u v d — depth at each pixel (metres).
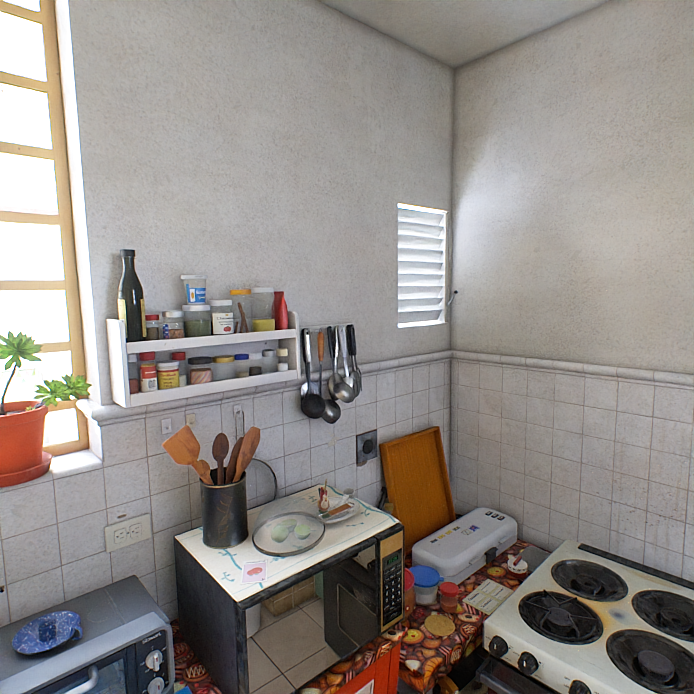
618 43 1.535
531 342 1.854
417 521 1.927
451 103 2.011
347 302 1.703
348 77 1.623
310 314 1.595
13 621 1.082
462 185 2.023
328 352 1.662
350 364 1.738
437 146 1.972
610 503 1.680
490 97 1.888
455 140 2.028
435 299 2.068
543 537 1.885
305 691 1.080
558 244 1.740
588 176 1.641
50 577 1.126
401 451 1.928
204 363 1.250
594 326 1.672
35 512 1.094
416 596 1.480
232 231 1.379
